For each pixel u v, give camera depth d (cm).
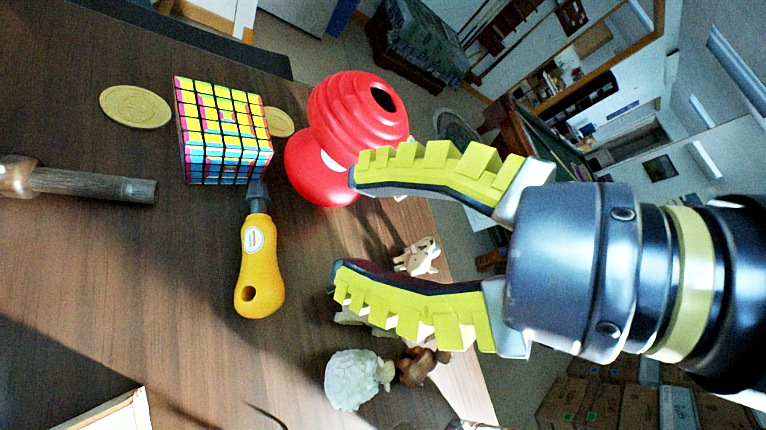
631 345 5.4
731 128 312.0
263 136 20.8
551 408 181.2
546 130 201.3
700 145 329.2
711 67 327.1
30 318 14.1
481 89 369.7
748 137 302.7
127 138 19.9
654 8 314.4
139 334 16.5
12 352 13.3
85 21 21.0
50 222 15.8
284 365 21.0
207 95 19.0
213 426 17.1
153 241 18.6
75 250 16.0
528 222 5.9
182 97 17.8
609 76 401.4
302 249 25.8
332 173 24.6
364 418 23.5
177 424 16.1
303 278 24.7
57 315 14.7
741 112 318.4
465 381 33.5
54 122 17.6
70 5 20.8
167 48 24.6
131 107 20.5
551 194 6.1
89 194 16.1
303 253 25.7
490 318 7.0
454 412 30.4
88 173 16.1
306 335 23.0
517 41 300.2
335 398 18.8
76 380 14.3
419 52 217.1
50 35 19.2
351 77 18.5
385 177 10.3
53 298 14.8
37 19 19.1
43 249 15.2
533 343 216.9
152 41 23.9
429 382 29.7
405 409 26.5
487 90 375.5
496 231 232.2
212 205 22.0
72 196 16.8
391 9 199.5
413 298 8.8
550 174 6.7
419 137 223.5
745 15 224.0
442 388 30.6
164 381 16.4
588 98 466.7
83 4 35.1
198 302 19.0
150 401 15.7
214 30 128.5
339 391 18.7
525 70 354.0
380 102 21.0
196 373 17.5
